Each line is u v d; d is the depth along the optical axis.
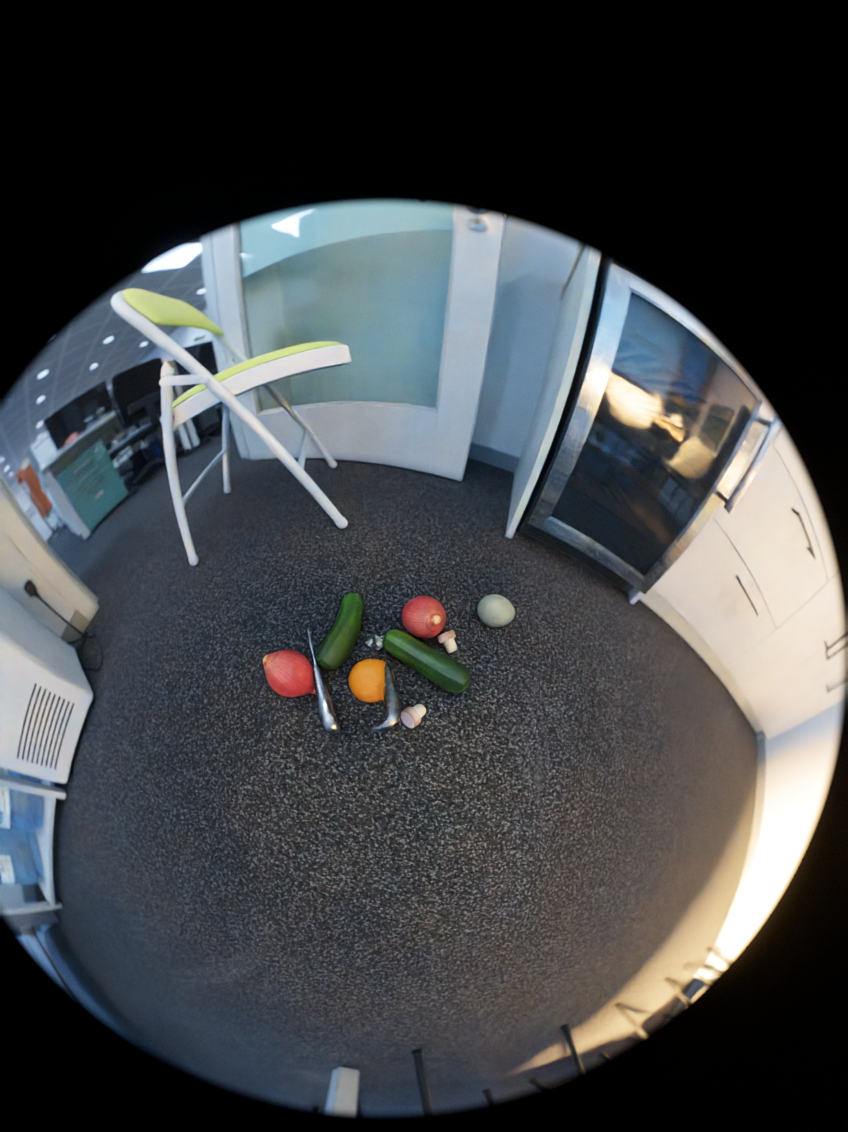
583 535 0.436
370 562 0.516
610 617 0.484
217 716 0.369
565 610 0.482
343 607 0.416
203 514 0.645
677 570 0.320
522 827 0.302
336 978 0.170
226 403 0.219
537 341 0.237
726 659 0.305
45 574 0.222
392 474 0.713
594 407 0.180
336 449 0.723
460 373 0.359
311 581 0.492
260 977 0.147
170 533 0.615
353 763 0.349
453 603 0.474
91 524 0.755
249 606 0.466
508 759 0.351
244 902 0.233
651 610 0.515
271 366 0.193
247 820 0.301
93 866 0.160
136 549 0.601
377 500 0.630
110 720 0.341
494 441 0.726
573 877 0.246
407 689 0.400
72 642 0.386
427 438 0.596
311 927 0.226
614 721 0.371
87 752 0.295
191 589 0.491
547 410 0.299
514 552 0.554
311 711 0.381
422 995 0.147
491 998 0.121
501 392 0.514
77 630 0.402
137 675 0.392
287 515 0.602
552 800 0.317
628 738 0.353
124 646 0.423
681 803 0.257
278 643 0.430
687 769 0.294
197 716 0.367
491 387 0.512
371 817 0.316
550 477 0.368
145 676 0.393
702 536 0.202
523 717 0.380
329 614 0.457
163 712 0.364
